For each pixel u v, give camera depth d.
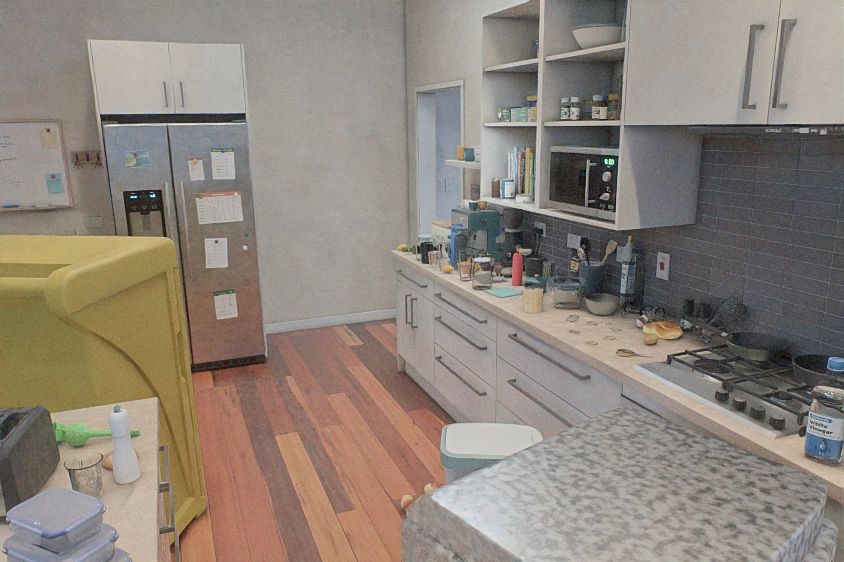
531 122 3.049
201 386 4.484
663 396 2.061
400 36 5.460
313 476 3.312
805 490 1.384
